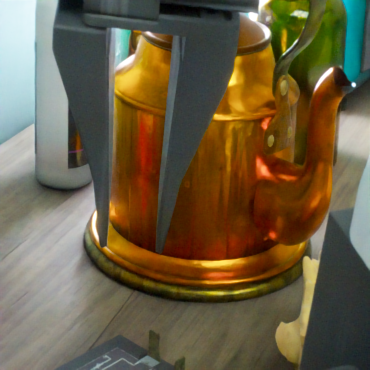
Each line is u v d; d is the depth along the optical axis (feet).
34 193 2.369
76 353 1.807
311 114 1.922
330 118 1.913
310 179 1.941
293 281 2.060
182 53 1.387
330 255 0.880
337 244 0.869
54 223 2.241
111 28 1.424
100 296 1.981
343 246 0.861
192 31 1.353
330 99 1.896
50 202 2.332
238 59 1.977
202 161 1.952
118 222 2.079
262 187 1.987
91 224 2.156
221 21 1.357
